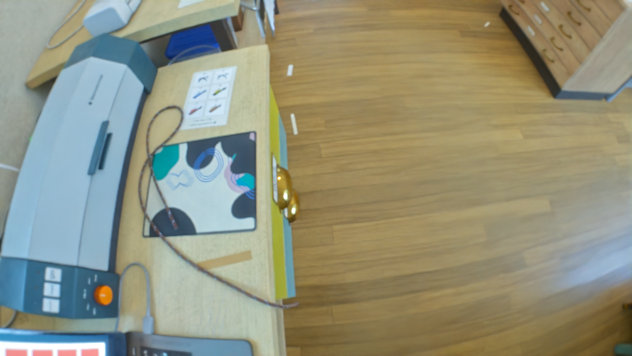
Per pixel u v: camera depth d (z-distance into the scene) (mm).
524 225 1080
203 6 483
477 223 1113
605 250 957
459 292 1010
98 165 362
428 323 978
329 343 988
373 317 1013
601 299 869
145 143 480
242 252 384
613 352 744
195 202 420
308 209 1214
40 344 211
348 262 1110
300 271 1113
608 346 765
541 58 1364
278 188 504
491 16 1672
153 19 493
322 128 1372
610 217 1016
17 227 268
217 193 423
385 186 1223
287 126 1393
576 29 965
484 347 905
